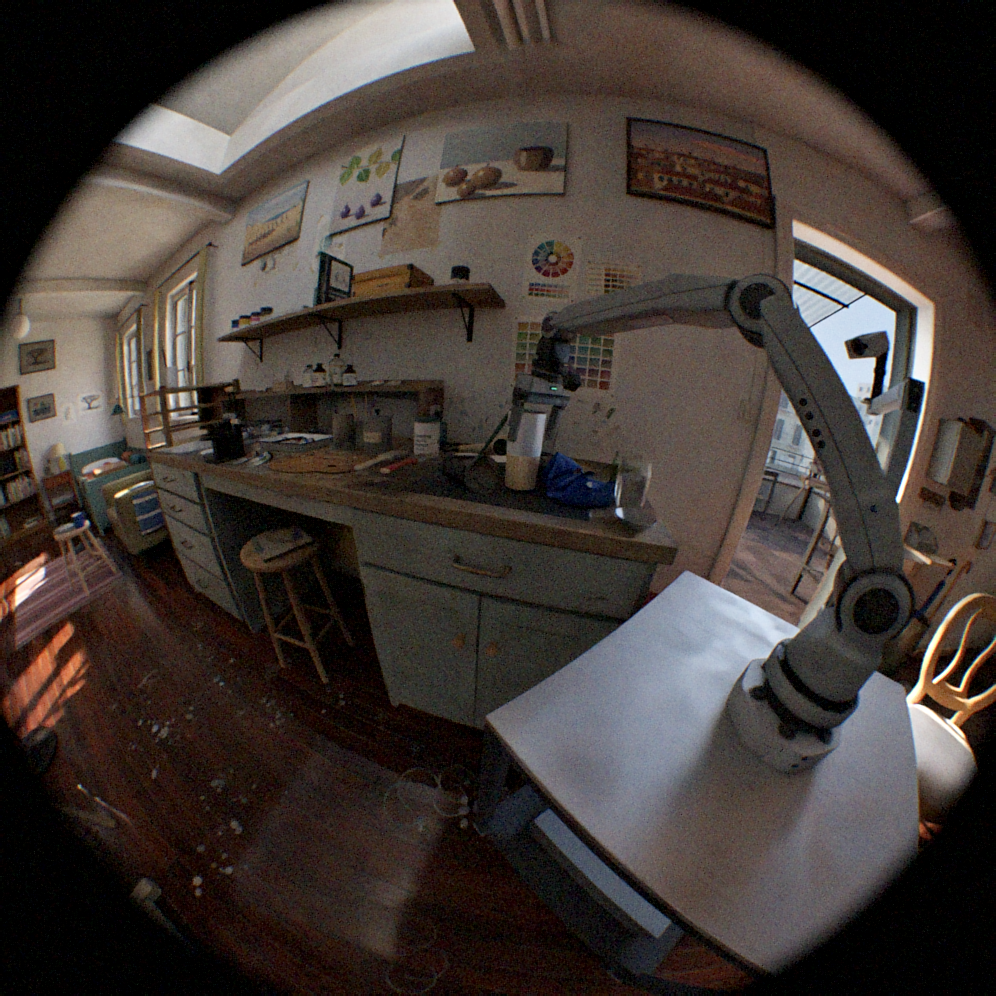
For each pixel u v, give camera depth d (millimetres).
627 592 552
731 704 287
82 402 1592
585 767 245
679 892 111
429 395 1076
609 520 587
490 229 912
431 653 758
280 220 997
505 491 697
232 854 327
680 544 1203
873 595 155
